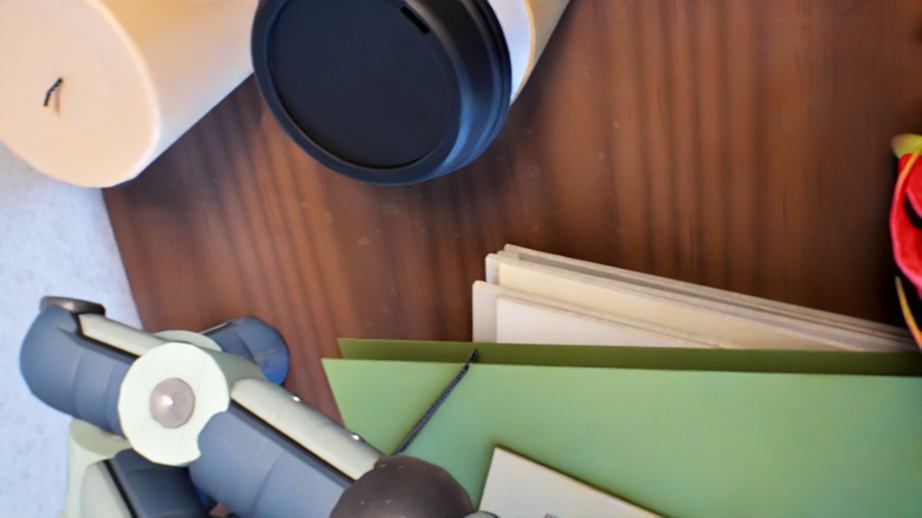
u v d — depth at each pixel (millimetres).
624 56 441
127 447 187
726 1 418
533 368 463
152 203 553
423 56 338
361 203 512
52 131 413
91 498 182
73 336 178
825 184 436
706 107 439
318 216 523
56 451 579
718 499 462
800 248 452
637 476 470
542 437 478
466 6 336
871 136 422
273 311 558
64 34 392
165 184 545
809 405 428
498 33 340
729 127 439
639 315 458
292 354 566
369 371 493
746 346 448
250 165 524
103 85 396
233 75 426
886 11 400
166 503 178
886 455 427
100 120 404
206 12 406
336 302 542
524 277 469
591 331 462
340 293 539
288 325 559
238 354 215
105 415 177
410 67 341
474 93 338
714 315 447
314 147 365
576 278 463
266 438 168
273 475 167
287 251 538
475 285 475
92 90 399
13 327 549
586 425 467
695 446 454
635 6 431
